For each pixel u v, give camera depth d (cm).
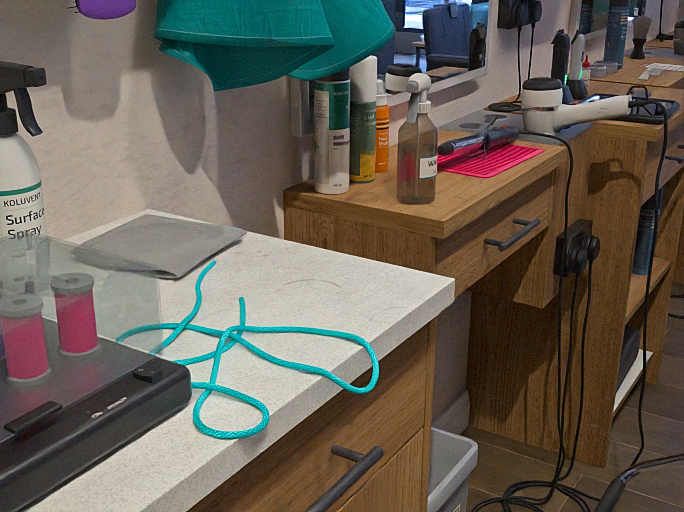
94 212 110.3
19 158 86.7
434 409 218.3
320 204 141.1
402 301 90.1
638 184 193.3
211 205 129.5
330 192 141.8
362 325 84.8
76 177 106.8
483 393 231.3
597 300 206.5
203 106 123.8
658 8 328.0
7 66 83.5
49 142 102.3
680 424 237.9
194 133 123.3
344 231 140.1
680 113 203.3
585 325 198.8
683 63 274.1
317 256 102.0
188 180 124.1
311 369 75.4
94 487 60.5
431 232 131.6
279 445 75.4
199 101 122.9
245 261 100.4
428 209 135.0
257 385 73.8
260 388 73.3
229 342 80.0
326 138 138.8
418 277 96.2
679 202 239.3
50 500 59.1
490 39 203.2
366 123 144.4
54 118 102.3
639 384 258.2
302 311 87.7
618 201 196.8
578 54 215.4
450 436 136.5
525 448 226.7
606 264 202.7
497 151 167.4
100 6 95.3
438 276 96.5
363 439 89.0
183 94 119.9
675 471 217.6
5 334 64.9
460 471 128.6
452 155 164.6
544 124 183.1
